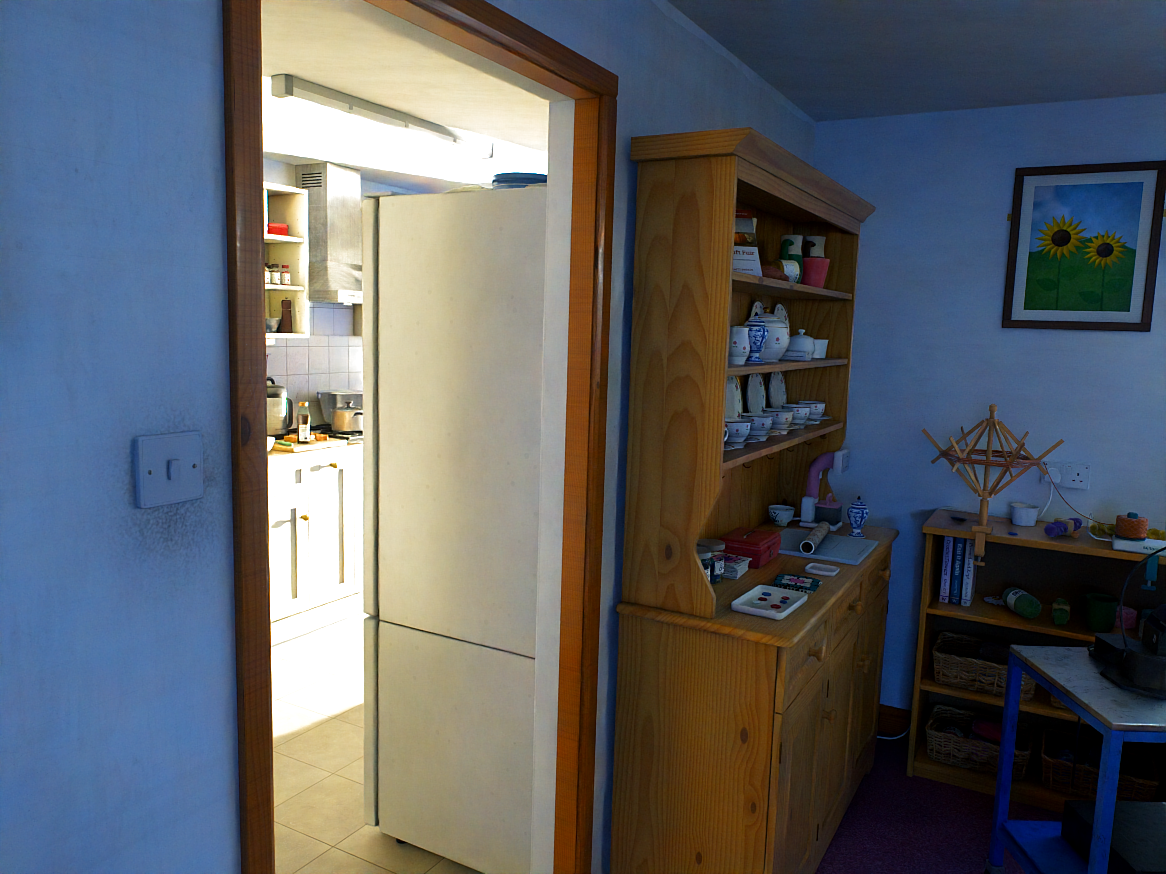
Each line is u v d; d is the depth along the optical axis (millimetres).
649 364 2054
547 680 2103
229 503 1149
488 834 2376
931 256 3166
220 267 1104
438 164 4474
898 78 2718
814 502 3031
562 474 2026
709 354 1979
